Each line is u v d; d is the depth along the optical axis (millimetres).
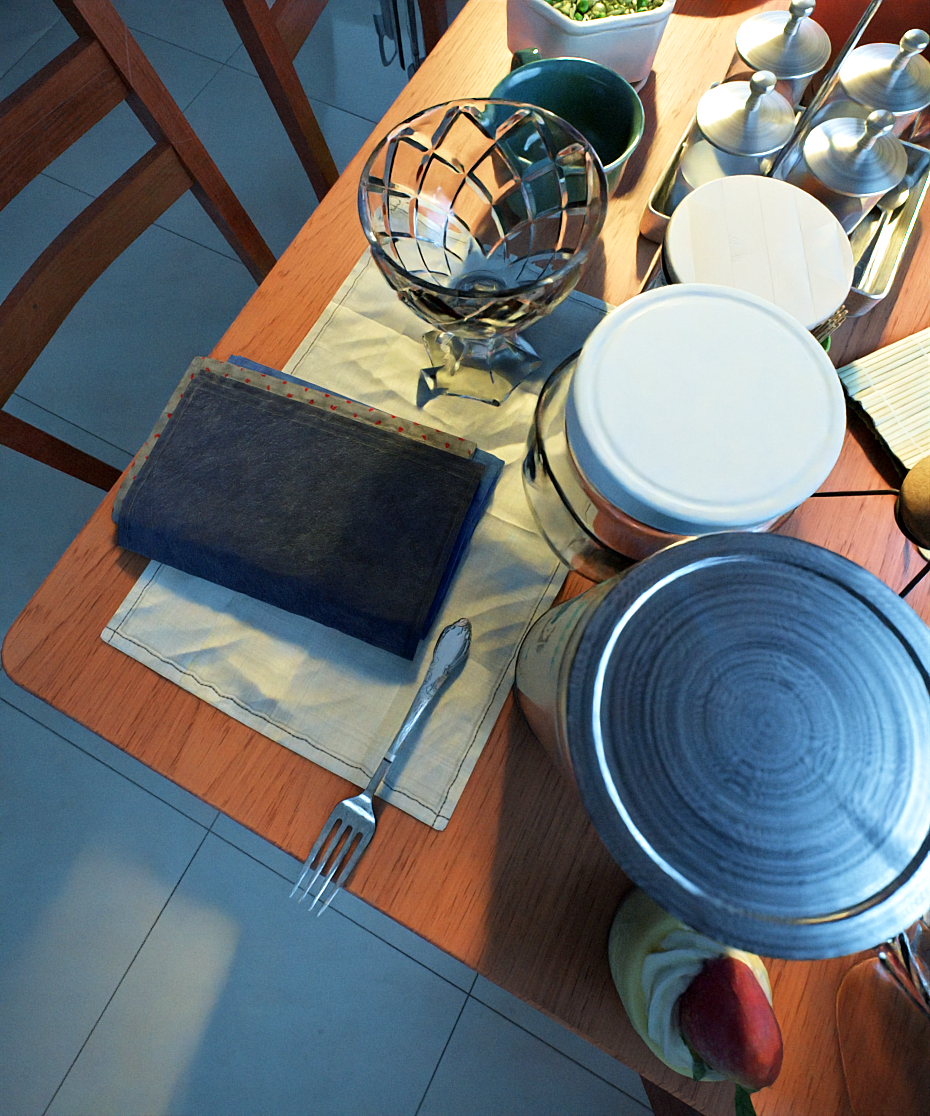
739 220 259
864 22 283
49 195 1369
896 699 131
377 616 304
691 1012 224
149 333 1254
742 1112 214
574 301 379
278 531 316
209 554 318
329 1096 865
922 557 327
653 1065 263
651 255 389
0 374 491
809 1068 262
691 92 430
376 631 308
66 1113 866
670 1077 262
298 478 326
